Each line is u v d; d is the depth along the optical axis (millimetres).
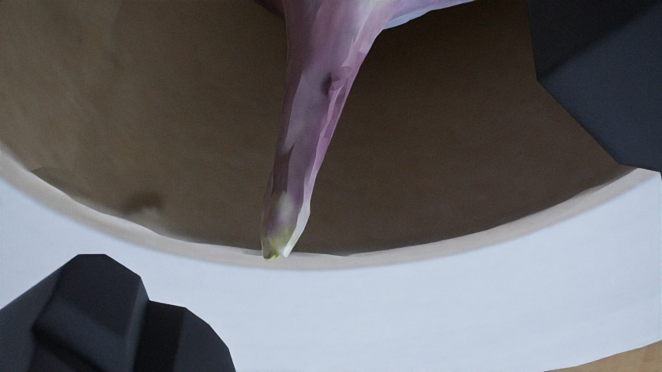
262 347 150
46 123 122
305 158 108
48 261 129
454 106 144
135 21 143
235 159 139
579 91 53
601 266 142
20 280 131
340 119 146
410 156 142
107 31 138
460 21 151
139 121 134
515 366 162
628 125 54
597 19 52
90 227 124
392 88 148
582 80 52
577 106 53
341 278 138
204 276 135
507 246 136
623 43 51
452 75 147
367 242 135
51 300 80
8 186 117
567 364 162
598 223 133
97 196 123
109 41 137
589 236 136
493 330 152
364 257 135
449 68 148
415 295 143
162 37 145
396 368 159
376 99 148
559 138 134
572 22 53
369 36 113
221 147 139
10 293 134
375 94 148
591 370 291
